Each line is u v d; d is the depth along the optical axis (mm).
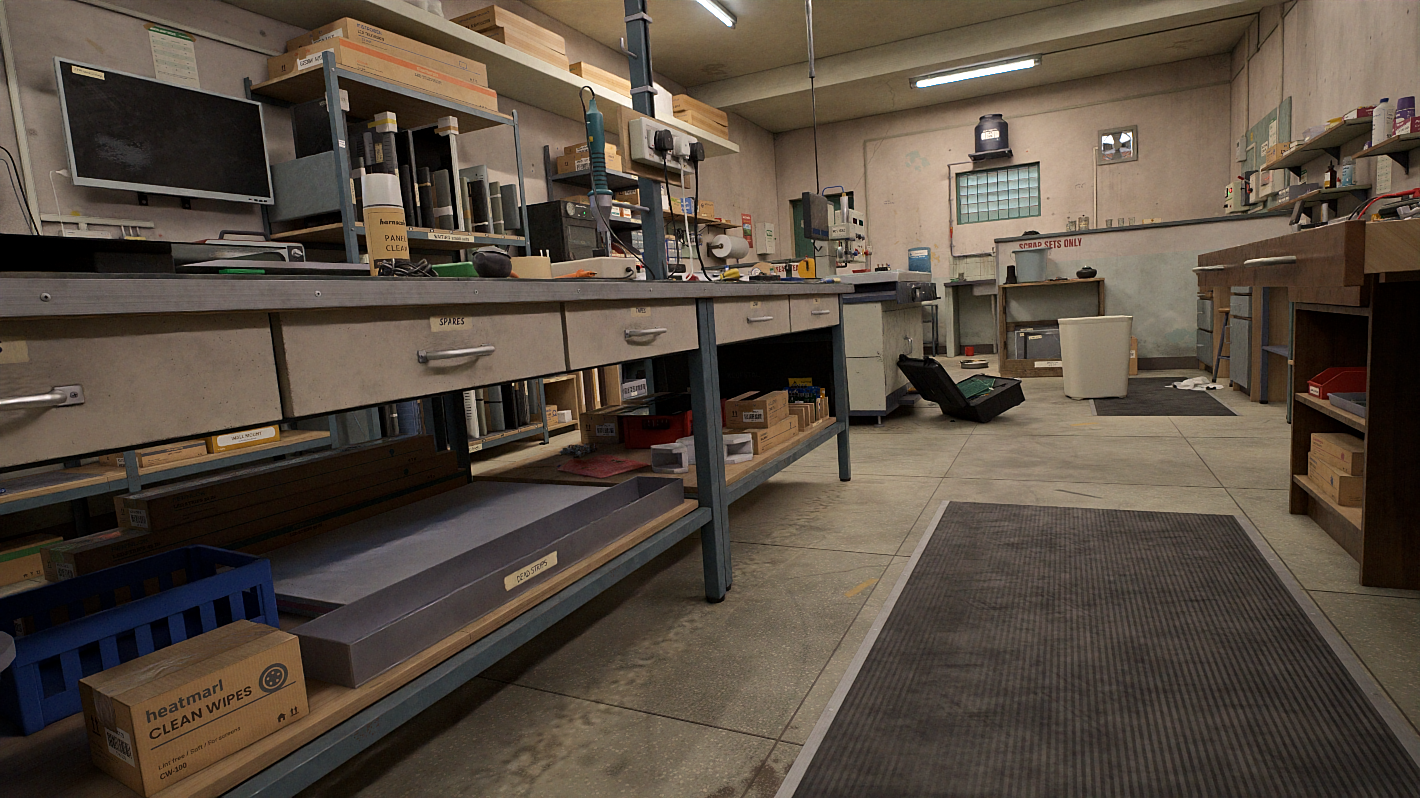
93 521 2718
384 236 1089
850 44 6196
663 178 1699
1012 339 6157
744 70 6687
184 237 3015
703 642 1559
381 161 3370
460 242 3970
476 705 1363
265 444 2898
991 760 1096
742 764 1132
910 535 2164
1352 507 1772
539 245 4678
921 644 1477
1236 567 1751
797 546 2136
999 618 1571
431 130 3704
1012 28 5794
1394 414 1538
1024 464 2940
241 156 3079
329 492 1630
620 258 1409
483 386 1086
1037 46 5819
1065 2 5589
